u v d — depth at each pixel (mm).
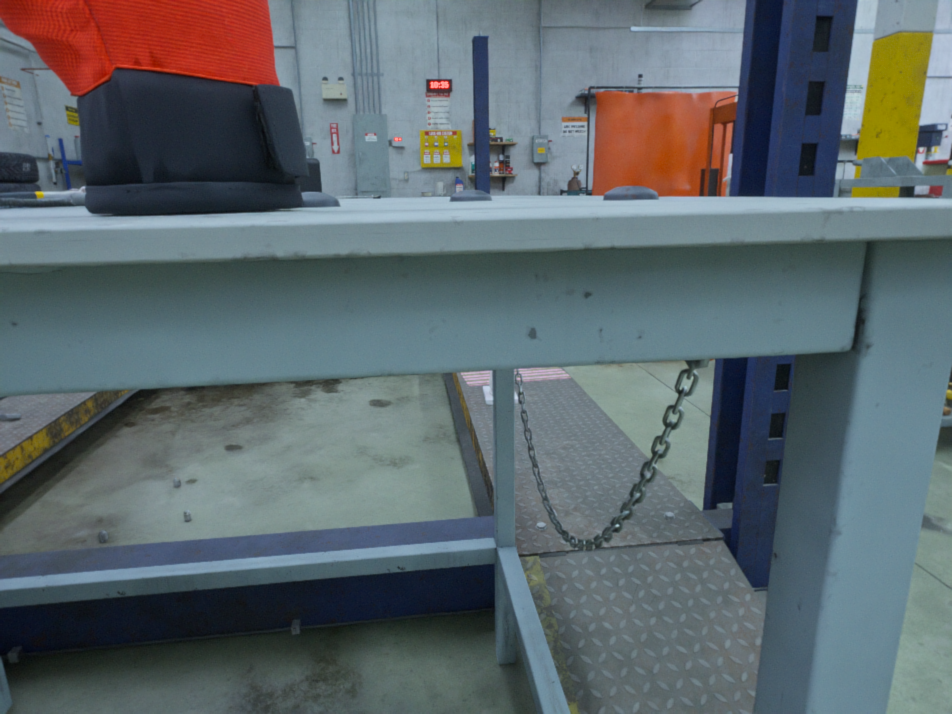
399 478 2051
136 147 211
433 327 188
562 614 1178
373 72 7227
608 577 1255
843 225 171
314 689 1181
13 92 5161
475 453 2009
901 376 209
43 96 5602
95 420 2383
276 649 1288
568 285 190
